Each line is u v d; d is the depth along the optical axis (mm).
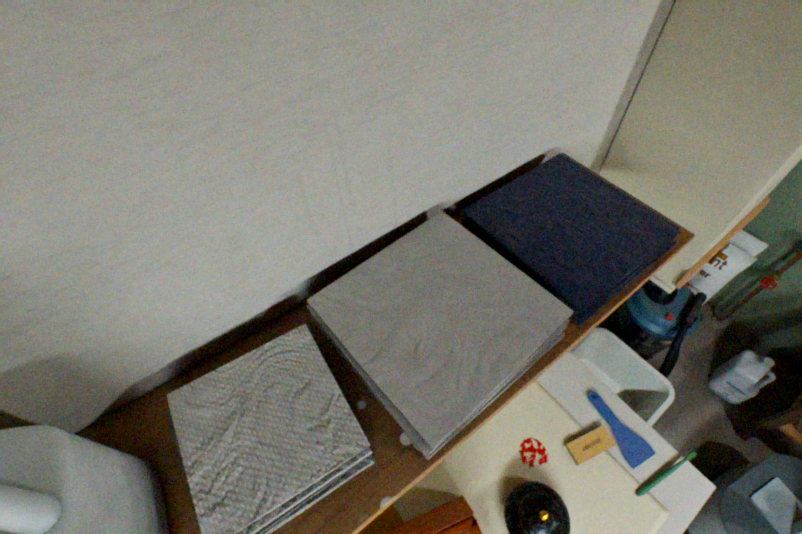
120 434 409
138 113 264
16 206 255
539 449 927
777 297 1874
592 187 594
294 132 348
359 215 473
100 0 218
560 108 604
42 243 278
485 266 482
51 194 263
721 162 668
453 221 530
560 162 632
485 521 838
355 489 376
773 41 538
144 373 419
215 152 315
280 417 378
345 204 446
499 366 402
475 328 430
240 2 260
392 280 471
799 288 1776
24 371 332
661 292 1715
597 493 867
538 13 441
